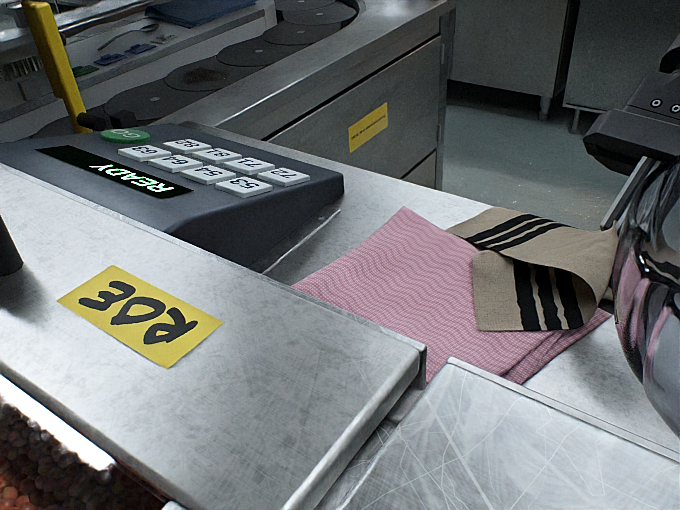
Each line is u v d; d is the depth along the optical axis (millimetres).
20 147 515
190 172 489
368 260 460
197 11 1157
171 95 922
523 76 2467
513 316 406
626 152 457
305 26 1168
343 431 171
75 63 971
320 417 176
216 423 176
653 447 164
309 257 487
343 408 178
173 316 214
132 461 168
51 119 881
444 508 151
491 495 153
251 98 854
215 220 428
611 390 363
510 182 2197
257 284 227
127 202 427
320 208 536
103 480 227
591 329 402
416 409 176
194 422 177
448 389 181
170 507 156
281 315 212
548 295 419
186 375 192
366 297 430
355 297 425
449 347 383
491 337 394
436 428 170
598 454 161
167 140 594
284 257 487
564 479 156
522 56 2426
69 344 207
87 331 212
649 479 154
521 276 433
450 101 2810
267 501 156
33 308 223
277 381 188
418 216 507
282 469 163
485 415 173
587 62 2260
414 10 1157
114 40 1059
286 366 193
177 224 402
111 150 538
